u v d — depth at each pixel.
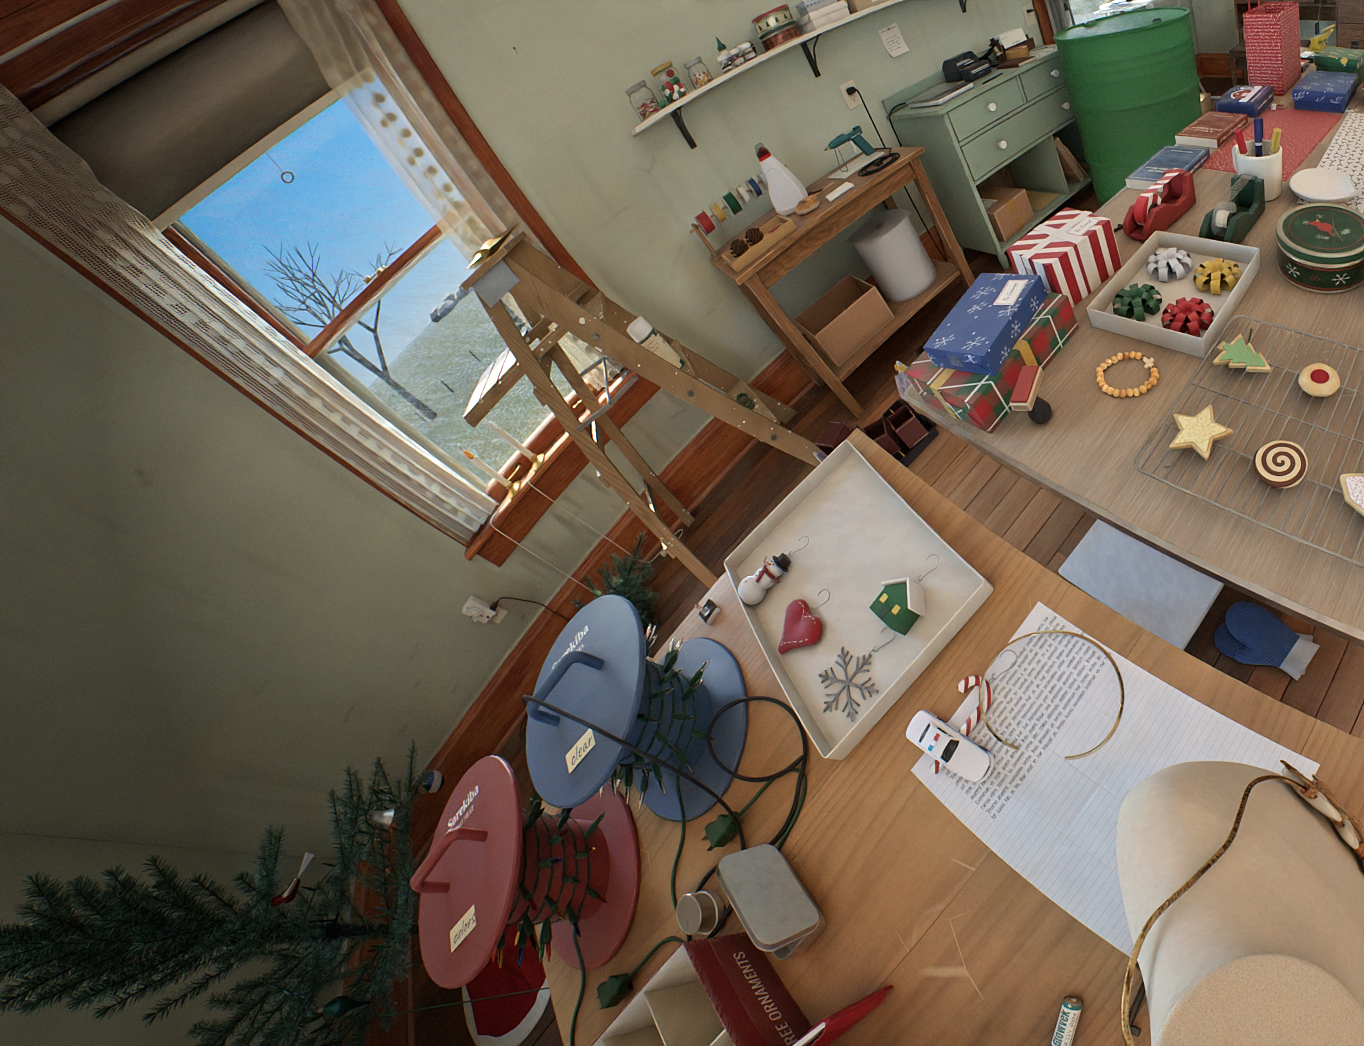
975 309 0.615
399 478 0.610
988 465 1.474
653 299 1.313
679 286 1.385
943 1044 0.168
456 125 0.622
